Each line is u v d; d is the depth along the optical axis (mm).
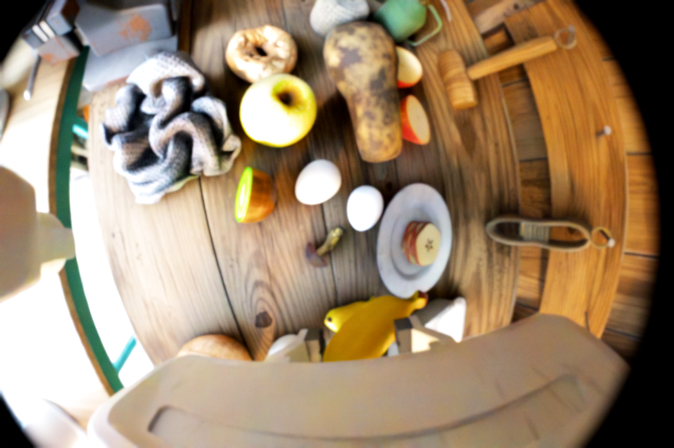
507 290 258
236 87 210
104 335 775
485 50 185
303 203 254
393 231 304
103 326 776
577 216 139
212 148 182
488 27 165
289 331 260
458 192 327
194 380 70
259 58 190
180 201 202
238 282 232
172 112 158
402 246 308
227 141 188
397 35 269
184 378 71
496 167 246
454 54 205
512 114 234
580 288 136
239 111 215
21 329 91
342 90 226
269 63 193
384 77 193
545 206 221
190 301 212
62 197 145
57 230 64
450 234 347
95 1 55
